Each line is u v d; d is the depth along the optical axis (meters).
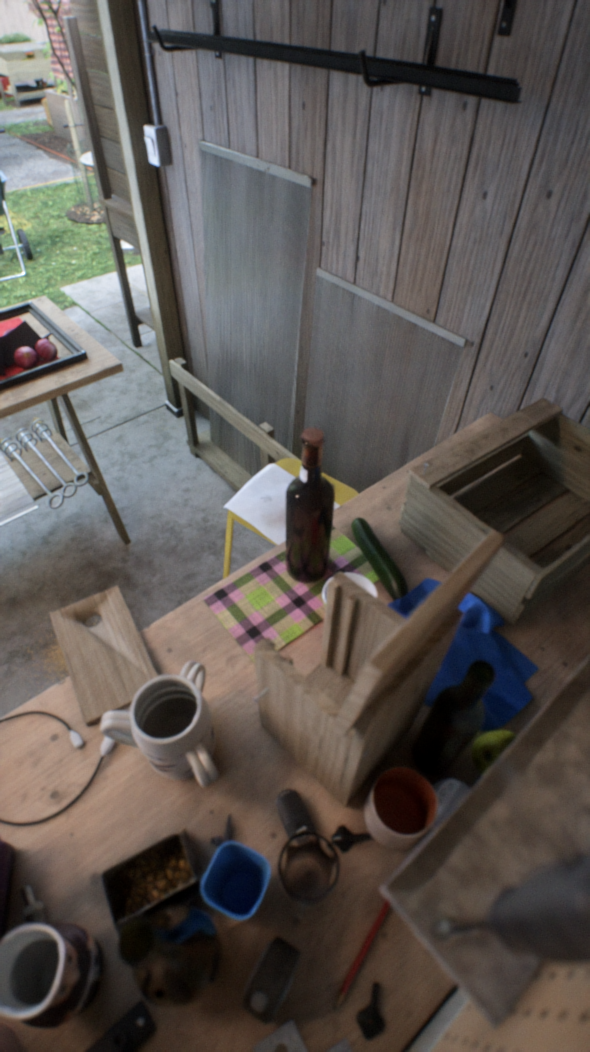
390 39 1.058
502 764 0.409
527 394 1.221
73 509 2.277
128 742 0.694
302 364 1.843
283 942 0.552
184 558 2.104
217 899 0.583
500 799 0.392
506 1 0.858
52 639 1.851
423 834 0.601
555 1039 0.235
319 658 0.830
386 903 0.608
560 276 1.036
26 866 0.632
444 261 1.221
